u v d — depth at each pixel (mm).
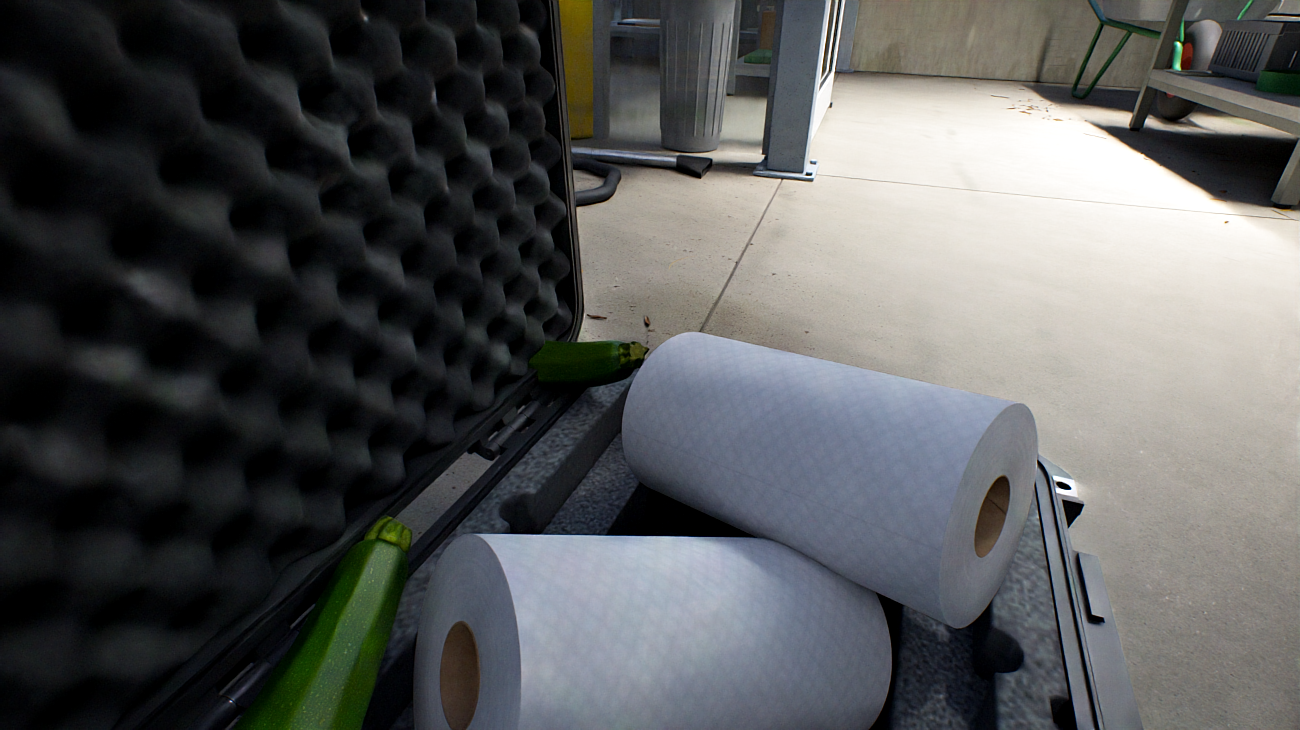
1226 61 2394
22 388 246
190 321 297
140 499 284
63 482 255
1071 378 915
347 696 292
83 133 260
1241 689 506
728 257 1282
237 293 320
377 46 371
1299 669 524
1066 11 3999
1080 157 2218
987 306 1120
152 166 275
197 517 313
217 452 325
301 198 337
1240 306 1153
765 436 405
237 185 306
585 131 2187
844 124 2622
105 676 285
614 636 296
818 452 380
